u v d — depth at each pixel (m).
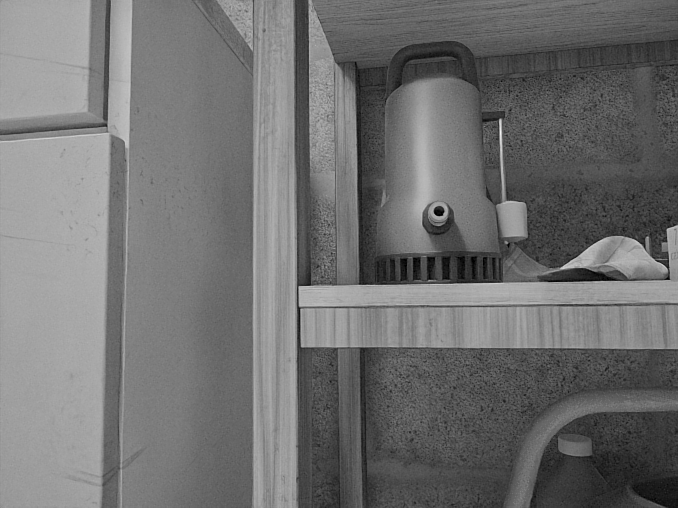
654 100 0.721
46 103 0.342
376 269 0.470
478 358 0.737
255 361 0.356
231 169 0.537
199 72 0.464
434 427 0.740
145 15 0.374
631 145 0.723
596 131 0.733
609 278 0.429
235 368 0.533
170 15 0.412
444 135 0.442
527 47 0.697
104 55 0.355
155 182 0.382
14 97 0.347
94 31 0.345
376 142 0.790
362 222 0.784
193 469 0.431
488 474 0.721
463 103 0.450
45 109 0.342
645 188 0.715
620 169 0.721
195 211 0.448
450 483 0.730
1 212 0.339
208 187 0.477
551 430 0.424
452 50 0.489
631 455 0.691
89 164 0.330
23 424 0.324
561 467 0.615
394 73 0.496
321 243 0.793
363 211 0.785
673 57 0.678
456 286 0.339
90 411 0.316
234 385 0.529
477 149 0.455
